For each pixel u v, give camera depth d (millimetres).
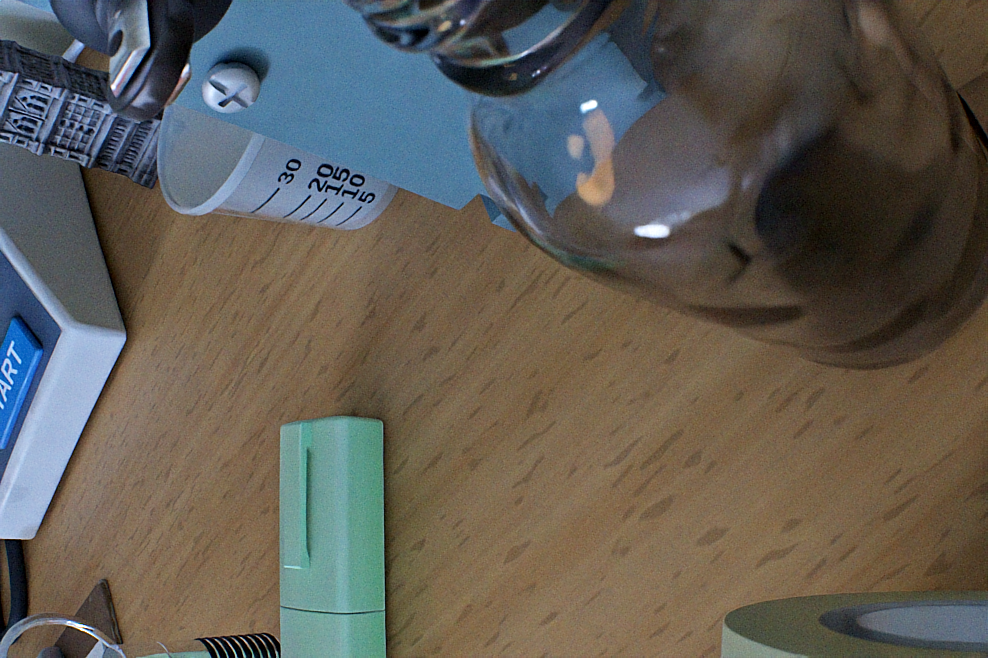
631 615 134
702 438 130
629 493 138
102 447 280
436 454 169
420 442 172
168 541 239
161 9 72
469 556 159
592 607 139
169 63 71
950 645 66
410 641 167
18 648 325
